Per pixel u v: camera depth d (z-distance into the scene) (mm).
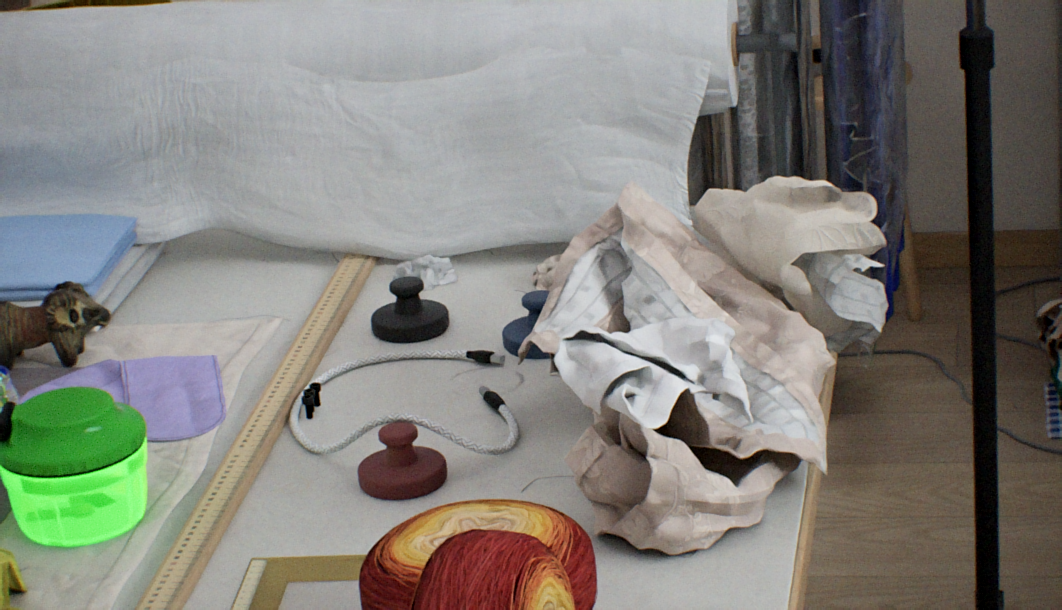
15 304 2440
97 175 2577
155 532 2037
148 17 2525
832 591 3716
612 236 2230
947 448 4123
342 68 2474
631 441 1954
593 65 2430
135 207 2585
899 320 4628
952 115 4743
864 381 4393
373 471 2071
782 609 1841
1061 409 4128
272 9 2506
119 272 2509
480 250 2570
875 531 3878
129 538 2030
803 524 1963
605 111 2444
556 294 2160
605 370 1906
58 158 2560
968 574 3727
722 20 2408
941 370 4408
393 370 2306
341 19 2481
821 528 3903
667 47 2416
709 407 2076
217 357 2364
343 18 2481
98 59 2515
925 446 4136
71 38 2525
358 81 2476
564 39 2433
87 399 2041
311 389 2228
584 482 1959
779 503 1997
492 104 2457
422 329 2357
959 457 4088
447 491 2067
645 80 2426
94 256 2483
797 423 1997
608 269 2194
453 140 2480
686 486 1898
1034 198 4777
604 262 2193
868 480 4040
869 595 3695
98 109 2522
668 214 2218
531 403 2214
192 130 2524
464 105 2464
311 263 2576
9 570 1932
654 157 2457
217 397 2272
